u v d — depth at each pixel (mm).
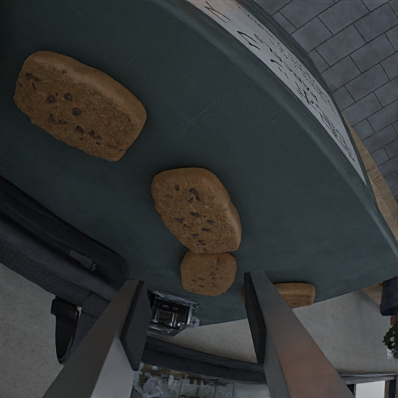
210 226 170
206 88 113
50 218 208
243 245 208
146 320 92
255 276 92
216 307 332
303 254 206
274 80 114
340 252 197
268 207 169
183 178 147
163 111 126
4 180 185
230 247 189
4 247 178
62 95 107
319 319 851
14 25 85
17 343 296
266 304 75
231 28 173
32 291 351
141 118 120
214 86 112
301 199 159
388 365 1278
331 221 170
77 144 133
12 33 89
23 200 193
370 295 1226
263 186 156
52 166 169
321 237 185
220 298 304
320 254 203
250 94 112
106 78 108
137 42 98
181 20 88
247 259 224
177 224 175
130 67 108
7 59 102
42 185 188
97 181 174
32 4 77
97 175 170
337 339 892
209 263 212
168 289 306
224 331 568
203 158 146
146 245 231
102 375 52
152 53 102
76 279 201
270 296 78
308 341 56
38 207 203
